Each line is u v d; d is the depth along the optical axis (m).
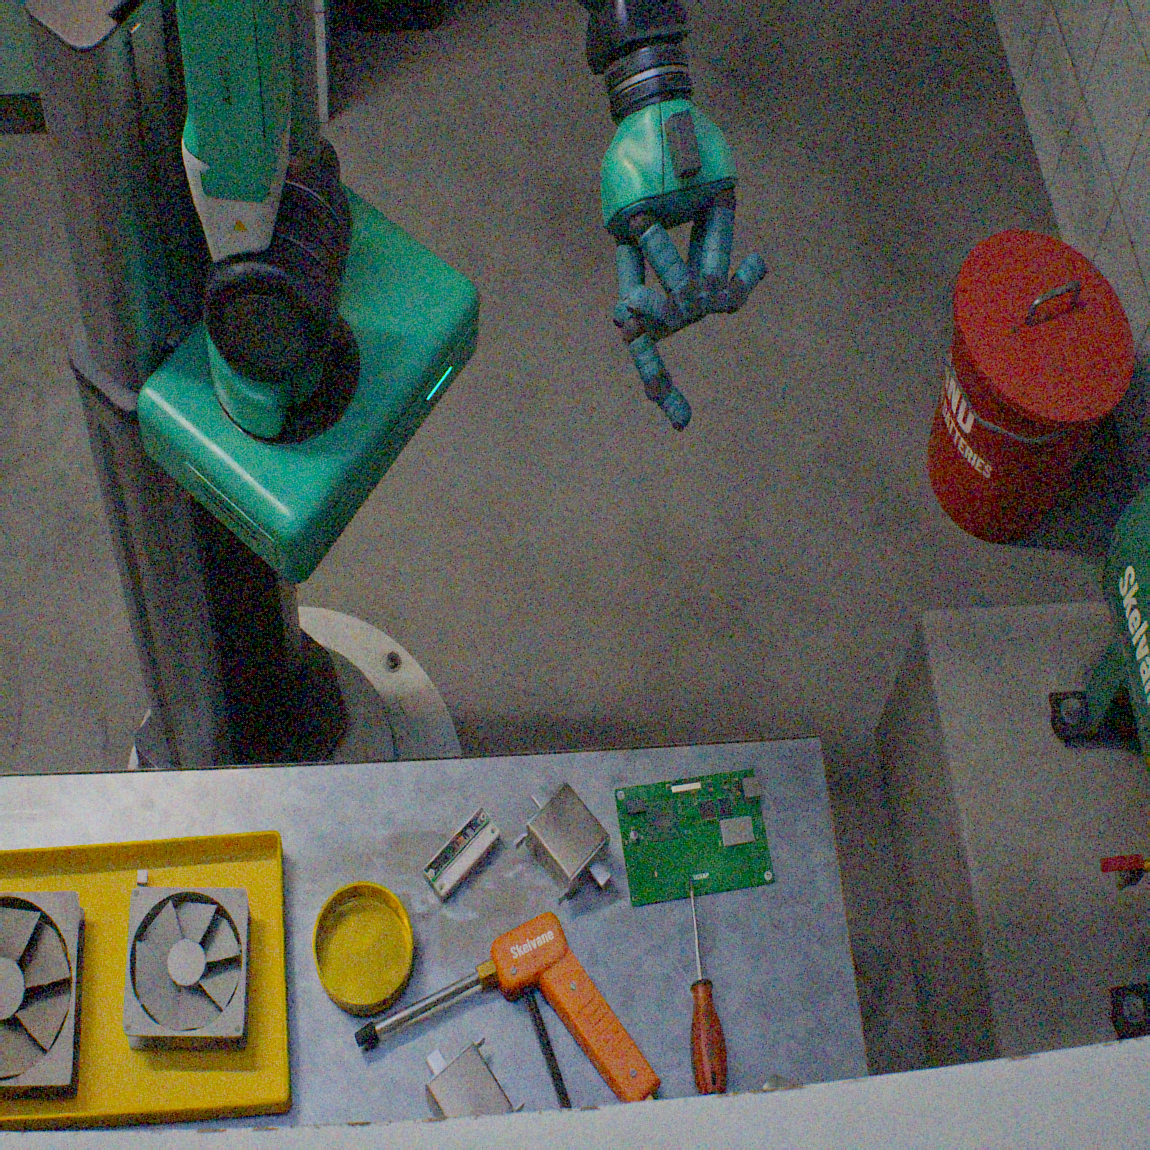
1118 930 1.793
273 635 1.840
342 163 2.587
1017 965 1.762
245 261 1.211
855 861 2.096
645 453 2.372
